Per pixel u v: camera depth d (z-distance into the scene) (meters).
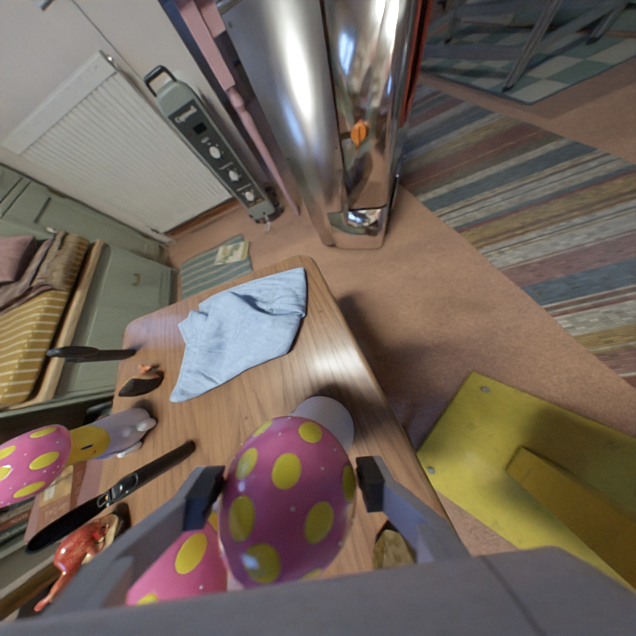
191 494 0.069
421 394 0.556
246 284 0.270
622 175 0.589
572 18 0.882
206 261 1.182
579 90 0.755
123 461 0.229
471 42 1.112
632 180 0.575
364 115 0.333
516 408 0.470
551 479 0.356
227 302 0.218
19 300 0.661
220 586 0.088
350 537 0.136
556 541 0.379
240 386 0.213
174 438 0.216
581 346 0.480
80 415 0.821
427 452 0.495
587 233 0.563
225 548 0.063
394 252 0.763
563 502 0.323
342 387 0.176
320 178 0.490
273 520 0.063
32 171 0.869
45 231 0.807
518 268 0.590
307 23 0.247
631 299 0.479
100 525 0.184
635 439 0.393
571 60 0.821
